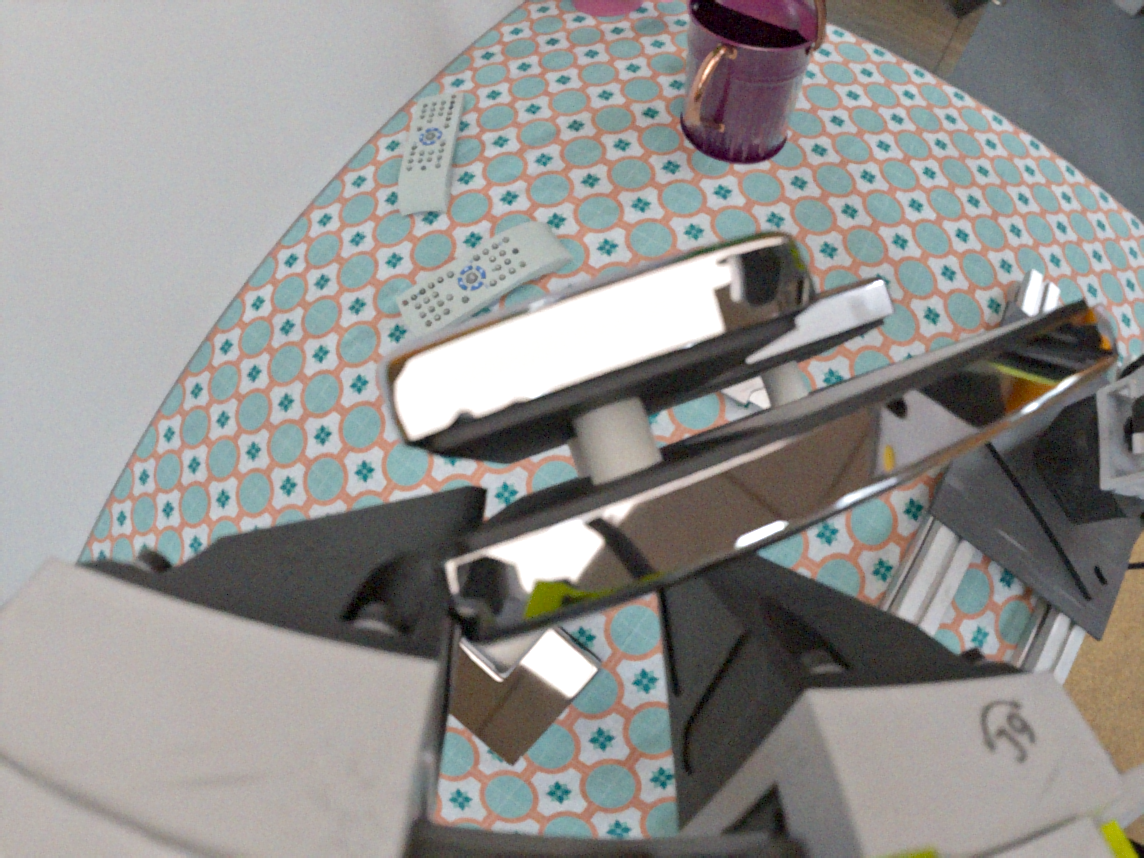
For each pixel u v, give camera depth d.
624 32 0.571
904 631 0.064
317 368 0.491
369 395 0.477
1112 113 1.327
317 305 0.510
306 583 0.052
